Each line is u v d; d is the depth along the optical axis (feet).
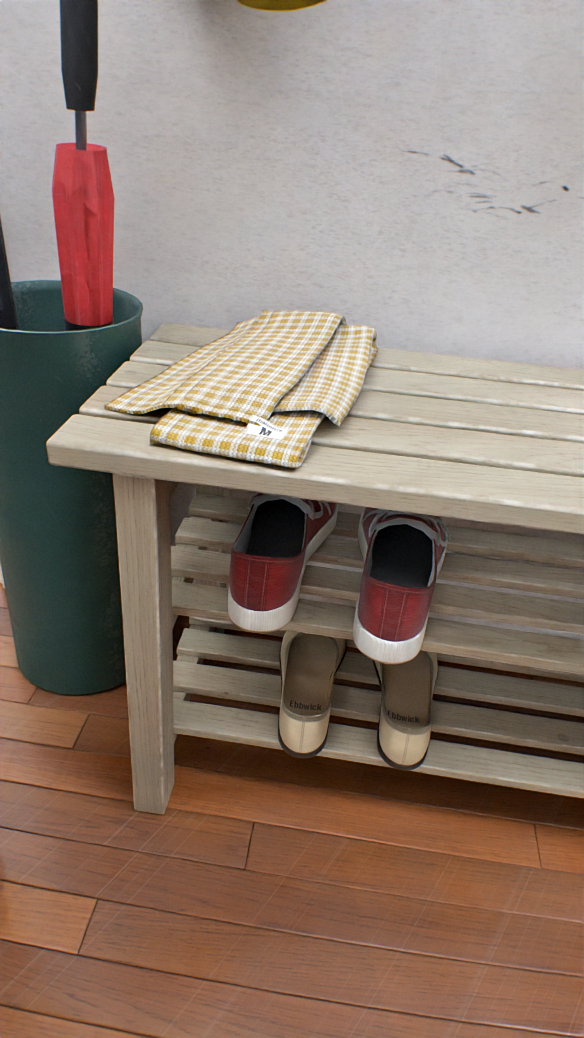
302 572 2.419
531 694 2.888
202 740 2.942
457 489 1.793
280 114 2.420
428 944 2.316
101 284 2.286
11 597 2.913
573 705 2.854
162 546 2.058
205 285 2.756
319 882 2.474
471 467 1.902
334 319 2.489
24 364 2.292
